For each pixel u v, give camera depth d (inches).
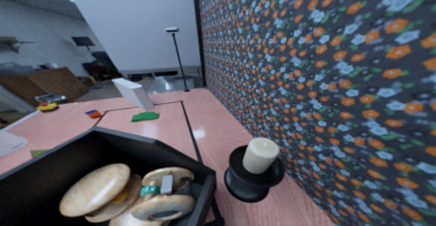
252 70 17.67
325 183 11.85
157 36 53.79
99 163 12.13
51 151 8.90
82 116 31.87
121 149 13.47
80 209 8.39
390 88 6.65
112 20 46.89
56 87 87.86
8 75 71.62
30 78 73.95
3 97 73.45
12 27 85.26
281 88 13.64
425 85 5.69
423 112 5.93
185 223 12.13
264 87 16.26
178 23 52.35
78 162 10.48
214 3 22.81
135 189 11.76
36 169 8.33
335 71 8.69
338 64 8.42
